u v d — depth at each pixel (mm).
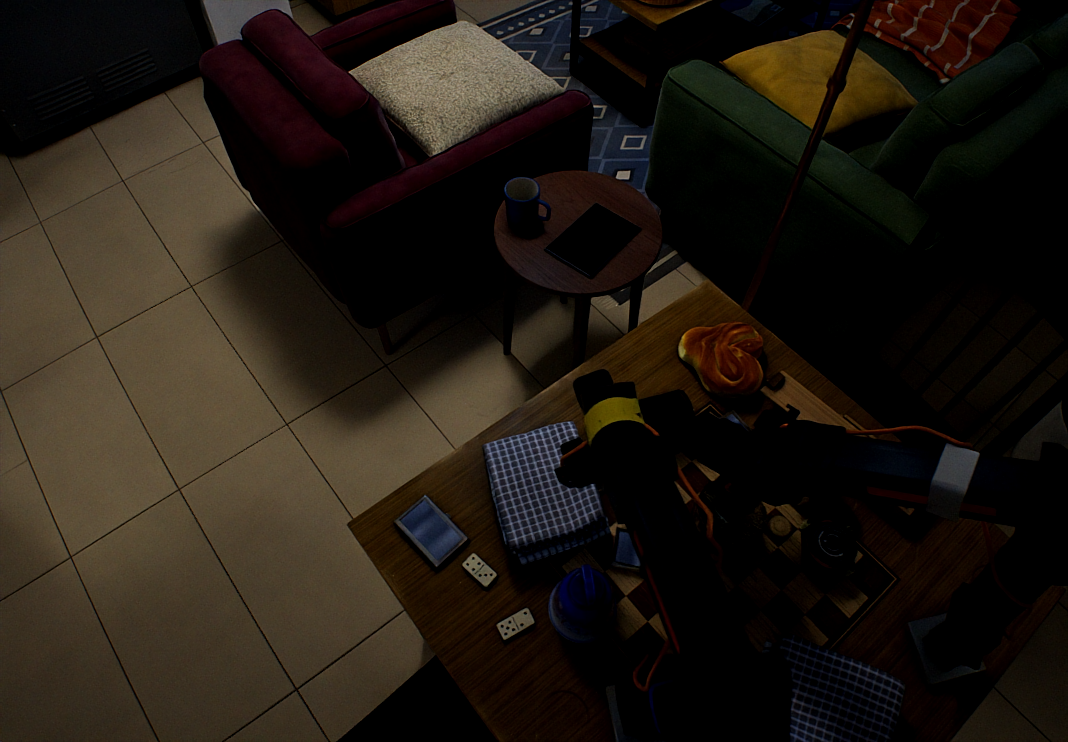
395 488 1867
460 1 3140
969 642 844
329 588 1721
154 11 2470
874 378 1557
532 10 3104
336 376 2051
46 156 2544
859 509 1084
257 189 1909
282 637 1654
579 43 2745
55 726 1521
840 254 1743
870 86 1940
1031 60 1651
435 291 1929
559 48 2953
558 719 913
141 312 2159
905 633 982
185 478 1866
